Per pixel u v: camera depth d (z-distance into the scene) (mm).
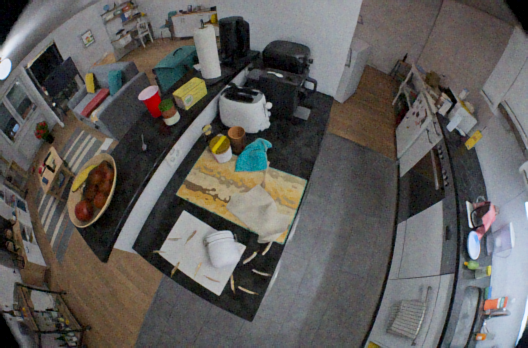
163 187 737
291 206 719
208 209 706
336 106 2341
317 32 739
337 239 1521
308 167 804
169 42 3815
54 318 583
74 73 2194
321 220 1605
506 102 360
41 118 1908
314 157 830
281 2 648
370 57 2965
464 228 639
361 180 1802
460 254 571
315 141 875
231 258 537
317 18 668
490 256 513
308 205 1672
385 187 1767
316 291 1313
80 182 454
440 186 972
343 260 1431
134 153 592
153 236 643
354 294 1281
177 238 625
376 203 1681
